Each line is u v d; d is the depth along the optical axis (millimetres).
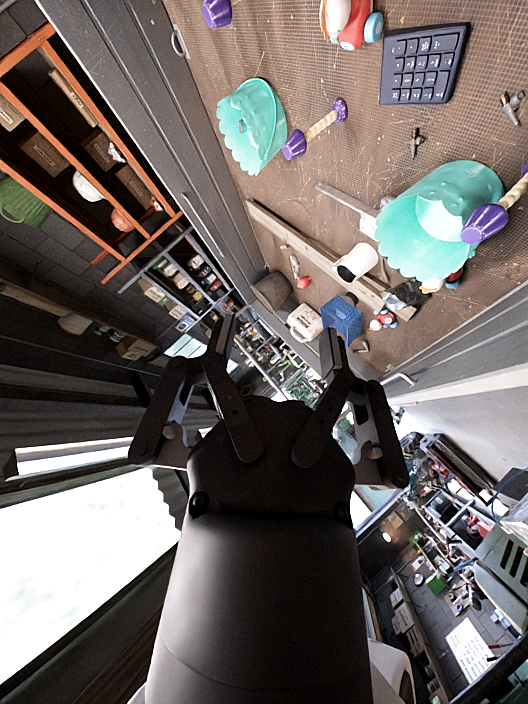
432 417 2631
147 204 2013
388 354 1121
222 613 53
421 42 270
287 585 55
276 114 537
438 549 3990
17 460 1440
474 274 469
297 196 773
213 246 1269
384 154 439
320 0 327
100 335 2832
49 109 1379
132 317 2962
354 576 66
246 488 90
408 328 818
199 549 65
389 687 67
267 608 52
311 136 434
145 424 99
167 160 846
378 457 104
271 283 1518
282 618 51
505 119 274
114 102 651
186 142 844
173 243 2211
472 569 2643
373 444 113
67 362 2781
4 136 1334
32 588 1337
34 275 1853
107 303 2593
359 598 64
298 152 431
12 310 2020
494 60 244
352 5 282
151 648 1091
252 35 458
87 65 568
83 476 1996
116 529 2036
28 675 988
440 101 305
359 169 508
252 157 689
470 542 3866
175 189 937
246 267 1573
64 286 2178
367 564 5096
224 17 335
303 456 92
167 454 99
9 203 1342
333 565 62
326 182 620
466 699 912
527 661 1781
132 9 545
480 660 2404
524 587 1098
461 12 235
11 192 1332
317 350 1615
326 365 148
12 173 1240
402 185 456
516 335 247
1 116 1121
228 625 51
